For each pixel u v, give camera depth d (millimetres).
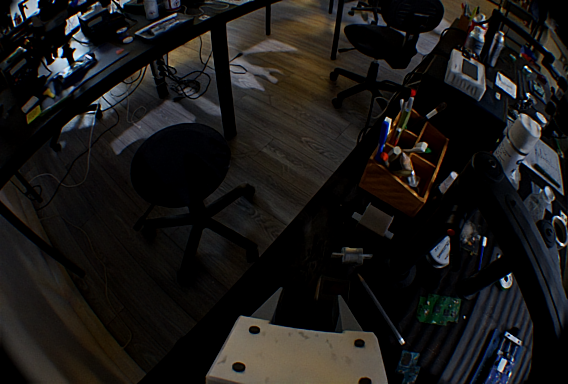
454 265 276
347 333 168
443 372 353
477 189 235
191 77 1964
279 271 469
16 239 838
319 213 530
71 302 960
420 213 532
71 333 728
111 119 1730
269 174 1493
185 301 1122
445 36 1036
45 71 867
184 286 1159
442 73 546
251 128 1672
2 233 720
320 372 118
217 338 402
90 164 1515
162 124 1691
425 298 435
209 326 412
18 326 435
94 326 918
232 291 447
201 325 412
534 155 646
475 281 352
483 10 4042
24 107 725
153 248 1249
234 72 1982
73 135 1656
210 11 1042
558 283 160
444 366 360
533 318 165
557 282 161
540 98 838
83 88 759
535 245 184
